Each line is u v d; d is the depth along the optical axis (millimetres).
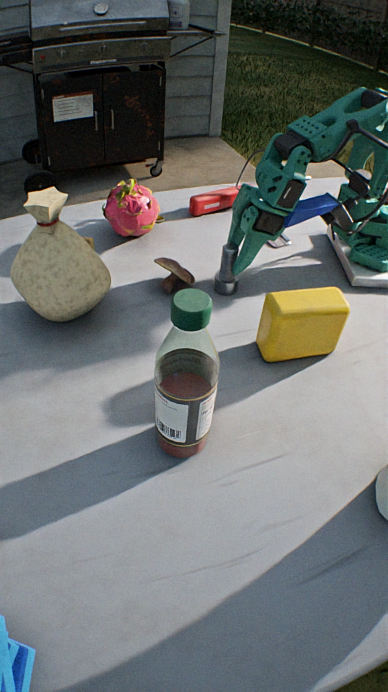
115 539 331
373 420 425
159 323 512
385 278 570
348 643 265
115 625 277
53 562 311
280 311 425
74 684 236
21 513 339
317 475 381
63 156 2089
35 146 2456
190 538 336
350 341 505
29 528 330
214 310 531
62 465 377
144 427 412
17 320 505
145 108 2051
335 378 464
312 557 323
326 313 433
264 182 463
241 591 303
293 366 474
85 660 253
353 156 514
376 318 537
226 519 349
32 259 430
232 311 532
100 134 2075
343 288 576
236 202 496
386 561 316
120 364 465
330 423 422
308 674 248
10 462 374
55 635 265
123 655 259
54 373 452
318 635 272
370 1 6291
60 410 420
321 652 261
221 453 396
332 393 449
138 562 318
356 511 353
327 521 347
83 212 685
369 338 510
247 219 473
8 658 204
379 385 459
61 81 1791
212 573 314
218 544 333
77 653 256
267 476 380
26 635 261
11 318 507
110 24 1609
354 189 529
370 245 594
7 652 206
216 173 2474
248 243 492
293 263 609
